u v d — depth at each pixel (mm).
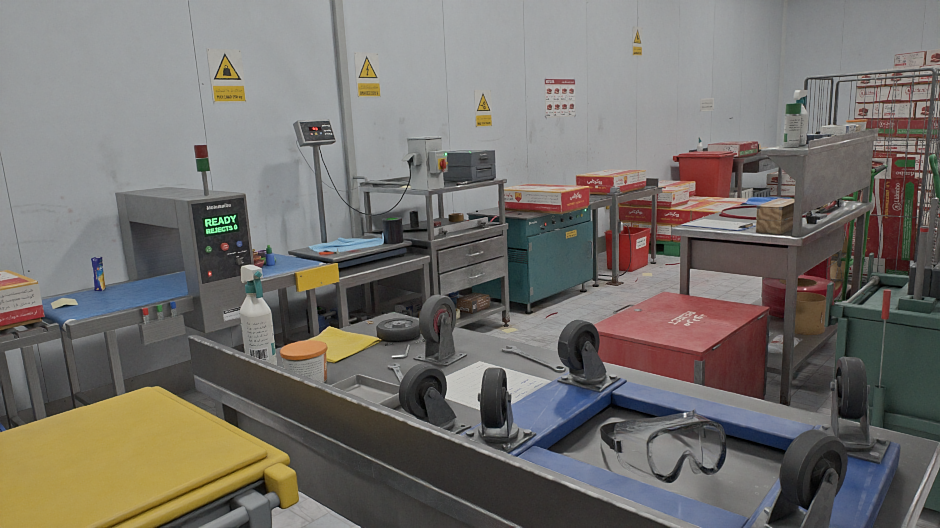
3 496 1054
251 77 4014
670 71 7923
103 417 1328
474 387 1493
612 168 7196
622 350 2901
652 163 7847
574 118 6563
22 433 1274
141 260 3468
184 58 3710
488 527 1028
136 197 3280
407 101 4945
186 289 3188
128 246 3465
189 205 2935
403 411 1390
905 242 4756
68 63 3299
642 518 833
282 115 4195
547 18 6072
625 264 6320
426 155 4056
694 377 2696
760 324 3131
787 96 10651
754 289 5522
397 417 1132
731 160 8004
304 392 1316
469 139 5484
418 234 4533
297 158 4308
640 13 7268
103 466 1133
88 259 3462
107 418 1323
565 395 1332
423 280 4179
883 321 2357
